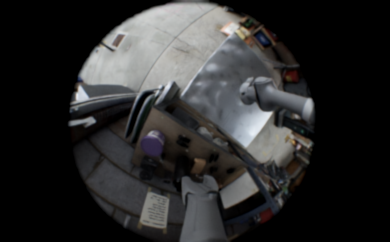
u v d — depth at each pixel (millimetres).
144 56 844
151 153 295
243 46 205
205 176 213
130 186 298
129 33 583
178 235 174
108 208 115
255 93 213
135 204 231
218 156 405
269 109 189
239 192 364
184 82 1060
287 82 931
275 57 800
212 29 709
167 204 337
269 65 904
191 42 818
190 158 412
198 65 972
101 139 350
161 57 887
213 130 839
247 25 527
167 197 381
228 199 385
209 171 469
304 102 54
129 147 507
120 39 592
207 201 105
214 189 133
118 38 567
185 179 193
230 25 590
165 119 326
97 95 397
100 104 331
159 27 644
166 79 1026
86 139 243
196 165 397
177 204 371
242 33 579
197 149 391
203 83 272
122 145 469
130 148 507
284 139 1702
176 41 797
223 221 322
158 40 758
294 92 801
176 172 288
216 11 495
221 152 410
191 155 404
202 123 803
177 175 271
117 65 813
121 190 242
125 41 645
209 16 572
